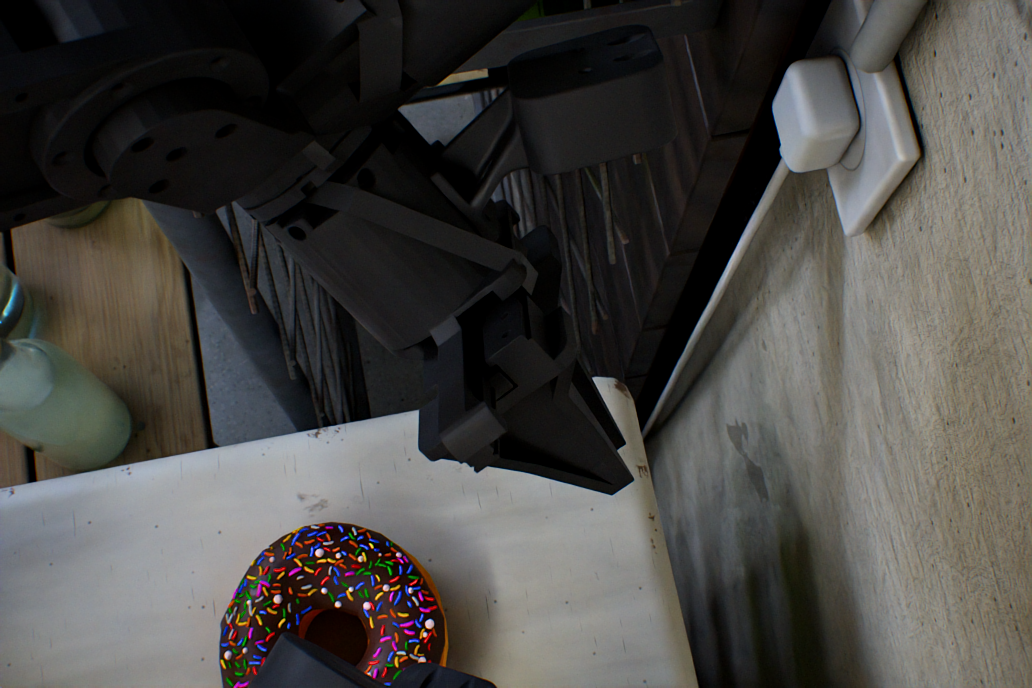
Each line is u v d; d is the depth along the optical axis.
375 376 1.578
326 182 0.410
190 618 0.651
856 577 0.713
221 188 0.371
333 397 1.570
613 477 0.480
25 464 1.090
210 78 0.342
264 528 0.663
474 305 0.441
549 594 0.656
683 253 0.790
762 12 0.525
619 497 0.670
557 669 0.647
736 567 1.016
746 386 0.875
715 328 0.934
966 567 0.556
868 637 0.713
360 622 0.651
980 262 0.486
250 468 0.671
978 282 0.491
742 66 0.566
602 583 0.658
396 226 0.410
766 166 0.730
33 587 0.654
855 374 0.650
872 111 0.530
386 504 0.667
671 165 0.731
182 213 0.637
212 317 1.595
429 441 0.433
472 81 0.949
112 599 0.653
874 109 0.527
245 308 0.782
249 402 1.567
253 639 0.603
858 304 0.626
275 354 0.879
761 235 0.770
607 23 0.562
